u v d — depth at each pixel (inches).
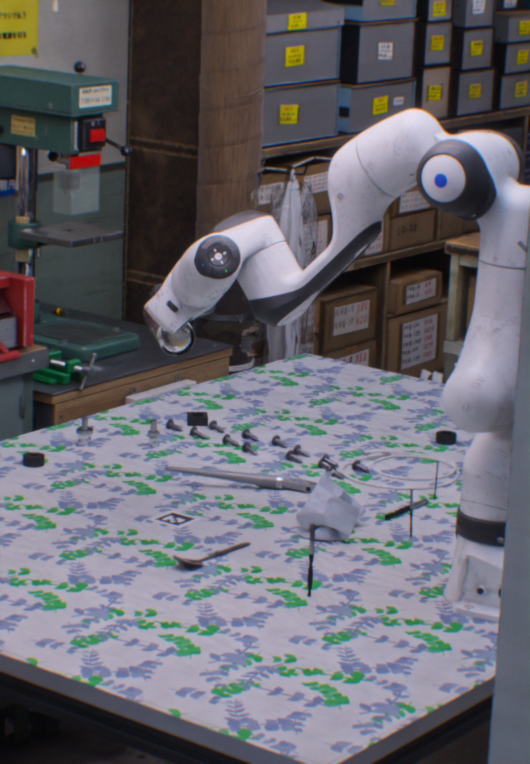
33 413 168.18
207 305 130.39
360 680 113.89
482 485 123.23
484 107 229.53
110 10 197.01
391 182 122.65
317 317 210.53
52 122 175.43
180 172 198.71
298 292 127.46
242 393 170.04
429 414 166.18
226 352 183.41
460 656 117.77
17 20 187.39
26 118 177.15
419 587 128.21
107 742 174.48
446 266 246.04
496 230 119.61
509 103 233.53
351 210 124.13
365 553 133.81
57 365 170.59
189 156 197.73
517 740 68.81
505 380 119.65
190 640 118.46
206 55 186.51
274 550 133.67
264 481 145.43
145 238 202.90
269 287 127.86
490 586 123.83
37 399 167.28
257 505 142.33
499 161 119.96
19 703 116.06
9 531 135.17
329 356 213.86
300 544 134.98
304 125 203.28
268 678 113.65
